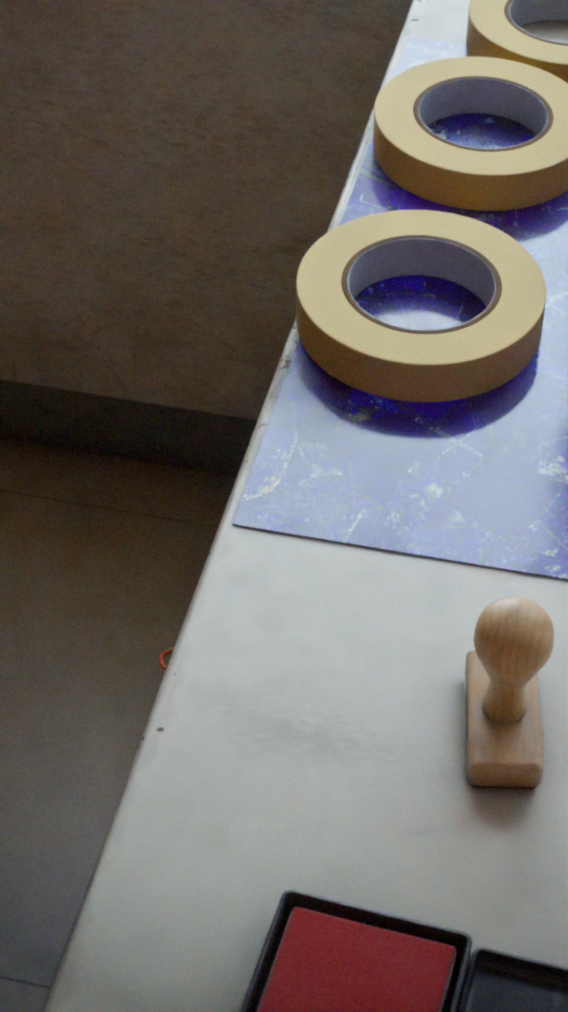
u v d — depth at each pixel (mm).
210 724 701
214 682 717
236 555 773
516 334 857
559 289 928
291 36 1635
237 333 1896
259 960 603
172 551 1951
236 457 2025
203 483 2036
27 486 2020
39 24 1678
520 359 867
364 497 802
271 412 846
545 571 771
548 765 692
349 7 1603
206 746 692
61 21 1671
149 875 646
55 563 1929
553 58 1061
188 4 1632
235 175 1755
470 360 841
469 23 1100
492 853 660
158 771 682
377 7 1597
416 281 928
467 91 1046
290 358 877
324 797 676
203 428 2003
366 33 1618
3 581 1905
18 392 2022
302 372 867
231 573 764
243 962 620
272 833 662
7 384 2017
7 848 1645
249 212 1783
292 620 745
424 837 664
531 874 653
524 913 640
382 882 648
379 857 656
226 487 2033
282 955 607
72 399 2013
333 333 852
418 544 781
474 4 1111
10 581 1906
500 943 630
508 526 792
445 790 681
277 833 663
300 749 693
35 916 1590
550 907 642
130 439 2038
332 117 1687
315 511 794
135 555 1944
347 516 792
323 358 864
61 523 1977
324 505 797
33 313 1934
